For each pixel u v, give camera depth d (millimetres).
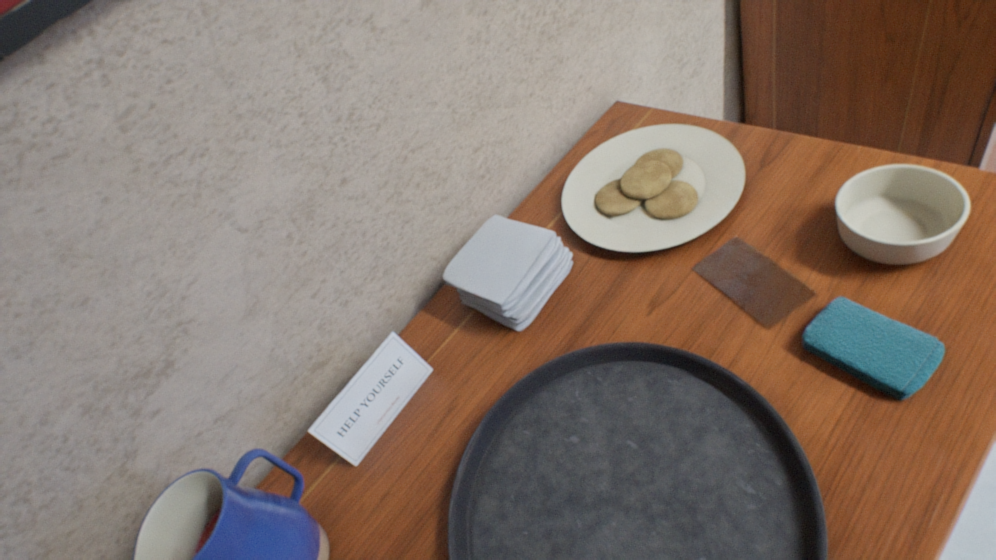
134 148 509
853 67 1061
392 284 778
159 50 495
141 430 606
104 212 510
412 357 714
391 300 788
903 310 566
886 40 987
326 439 658
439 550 583
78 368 542
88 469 582
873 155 696
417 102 700
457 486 595
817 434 524
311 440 733
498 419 639
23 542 564
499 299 682
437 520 604
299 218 646
